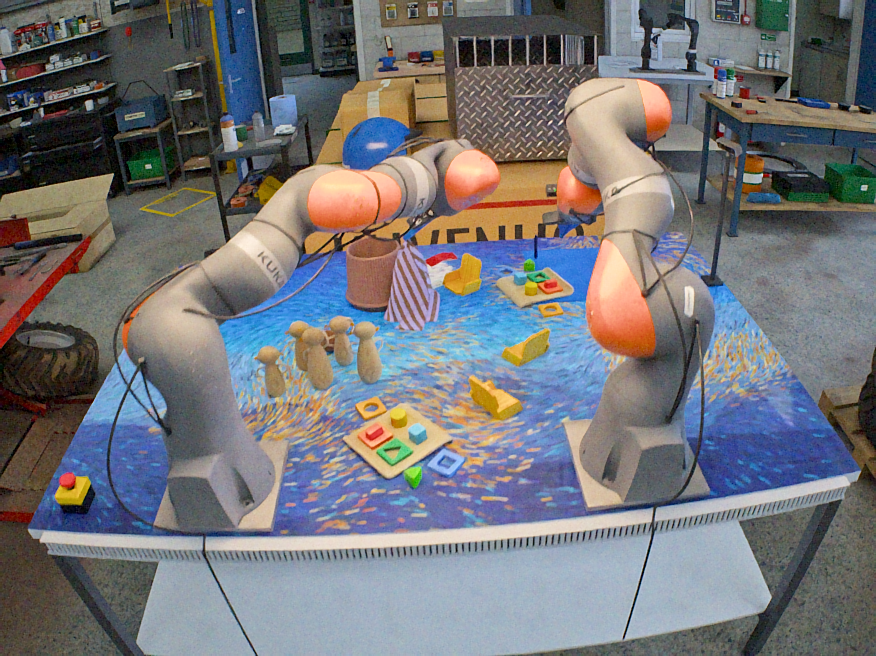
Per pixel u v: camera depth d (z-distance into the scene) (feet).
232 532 4.047
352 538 4.010
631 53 18.923
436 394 5.230
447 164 4.943
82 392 10.106
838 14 24.504
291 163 20.147
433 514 4.150
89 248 14.376
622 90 3.891
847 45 24.602
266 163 19.660
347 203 3.965
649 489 3.990
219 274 3.769
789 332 10.599
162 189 19.166
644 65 15.877
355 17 18.101
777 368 5.237
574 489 4.264
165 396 3.568
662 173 3.807
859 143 12.732
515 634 5.422
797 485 4.082
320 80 33.286
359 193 3.991
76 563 4.358
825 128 12.571
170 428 3.768
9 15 16.809
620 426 4.015
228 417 3.896
